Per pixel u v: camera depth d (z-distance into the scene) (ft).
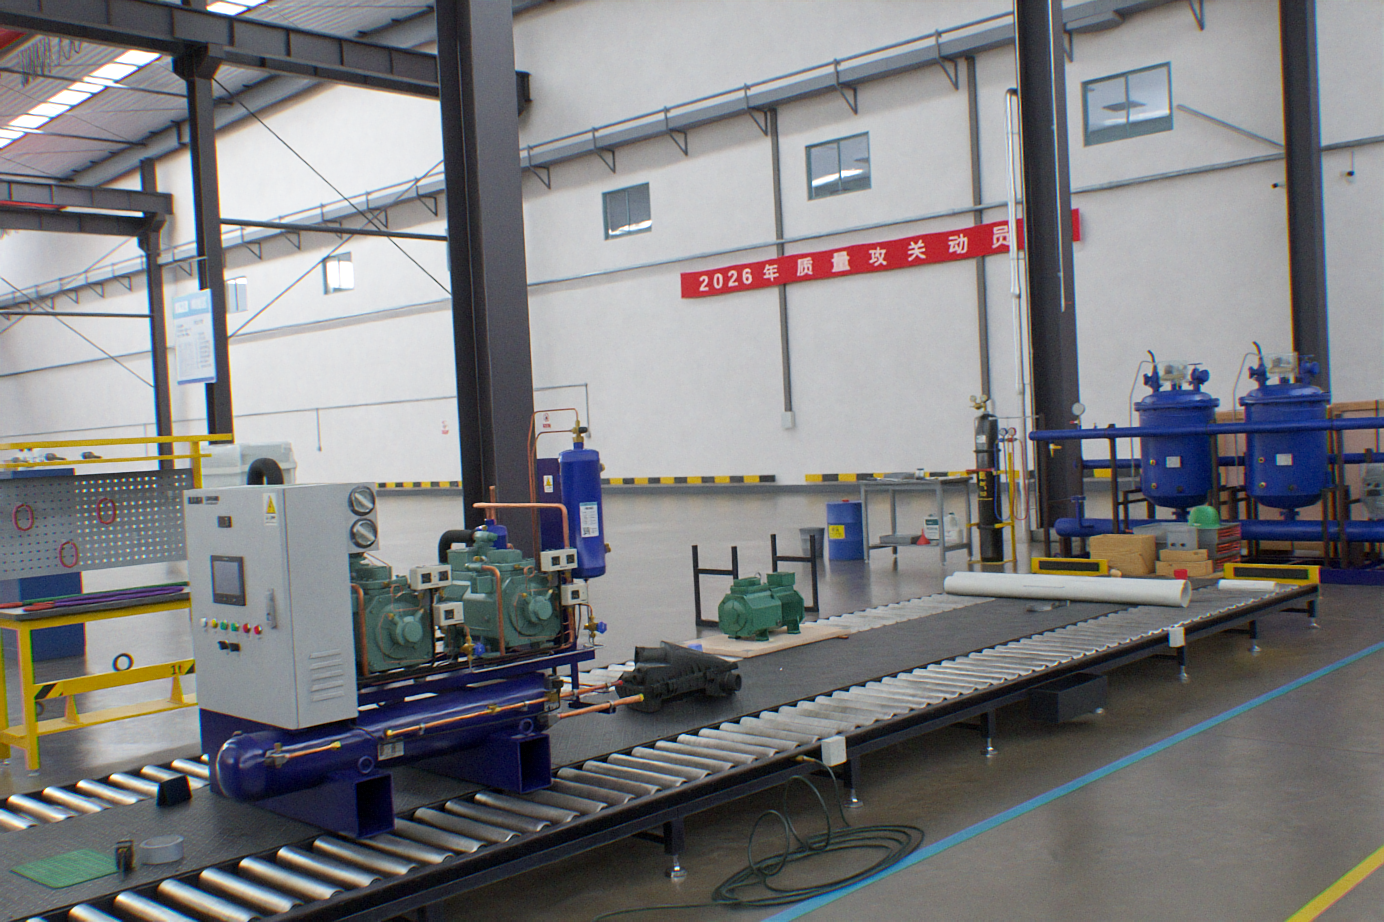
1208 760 17.204
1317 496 33.855
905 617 25.070
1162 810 15.188
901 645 21.791
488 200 28.918
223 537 13.417
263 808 13.803
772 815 15.786
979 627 23.213
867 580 38.390
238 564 13.176
